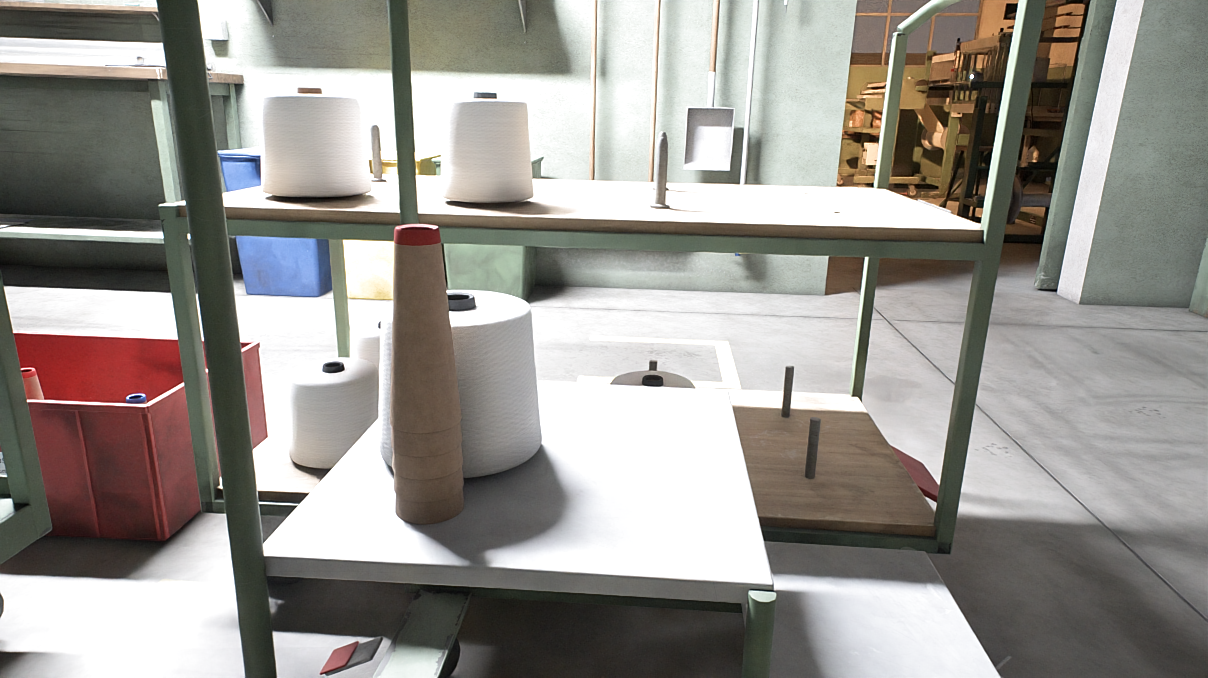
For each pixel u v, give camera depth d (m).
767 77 3.345
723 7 3.281
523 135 1.222
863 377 1.748
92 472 1.464
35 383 1.688
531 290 3.475
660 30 3.323
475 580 0.633
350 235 1.147
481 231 1.131
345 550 0.649
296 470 1.359
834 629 0.913
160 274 3.716
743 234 1.116
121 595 1.347
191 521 1.579
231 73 3.502
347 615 1.301
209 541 1.510
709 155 3.401
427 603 1.114
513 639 1.250
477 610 1.319
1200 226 3.395
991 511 1.687
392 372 0.667
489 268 3.258
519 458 0.781
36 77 3.505
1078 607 1.371
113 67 2.933
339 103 1.212
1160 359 2.760
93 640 1.238
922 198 7.627
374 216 1.147
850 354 2.738
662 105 3.407
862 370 1.743
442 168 1.235
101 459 1.455
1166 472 1.895
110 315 3.018
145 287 3.462
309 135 1.197
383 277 3.305
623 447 0.853
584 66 3.385
